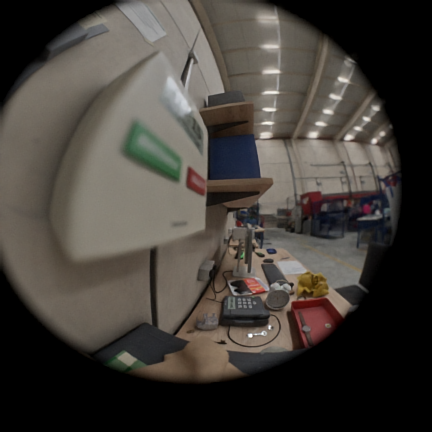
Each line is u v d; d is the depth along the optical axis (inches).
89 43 2.28
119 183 2.40
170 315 9.39
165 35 9.24
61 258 2.93
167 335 4.35
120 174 2.43
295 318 6.57
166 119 4.13
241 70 191.07
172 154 4.35
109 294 4.50
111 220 2.14
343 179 256.53
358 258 30.20
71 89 3.02
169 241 4.12
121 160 2.44
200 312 13.51
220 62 158.37
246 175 20.61
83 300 2.93
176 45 12.84
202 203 7.72
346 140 255.98
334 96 143.41
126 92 2.31
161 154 3.70
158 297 8.47
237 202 34.06
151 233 3.26
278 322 7.80
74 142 2.79
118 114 2.22
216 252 33.98
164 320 8.19
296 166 359.26
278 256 38.28
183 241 14.32
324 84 130.18
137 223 2.81
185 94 5.81
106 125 2.00
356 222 96.59
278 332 5.75
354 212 100.76
